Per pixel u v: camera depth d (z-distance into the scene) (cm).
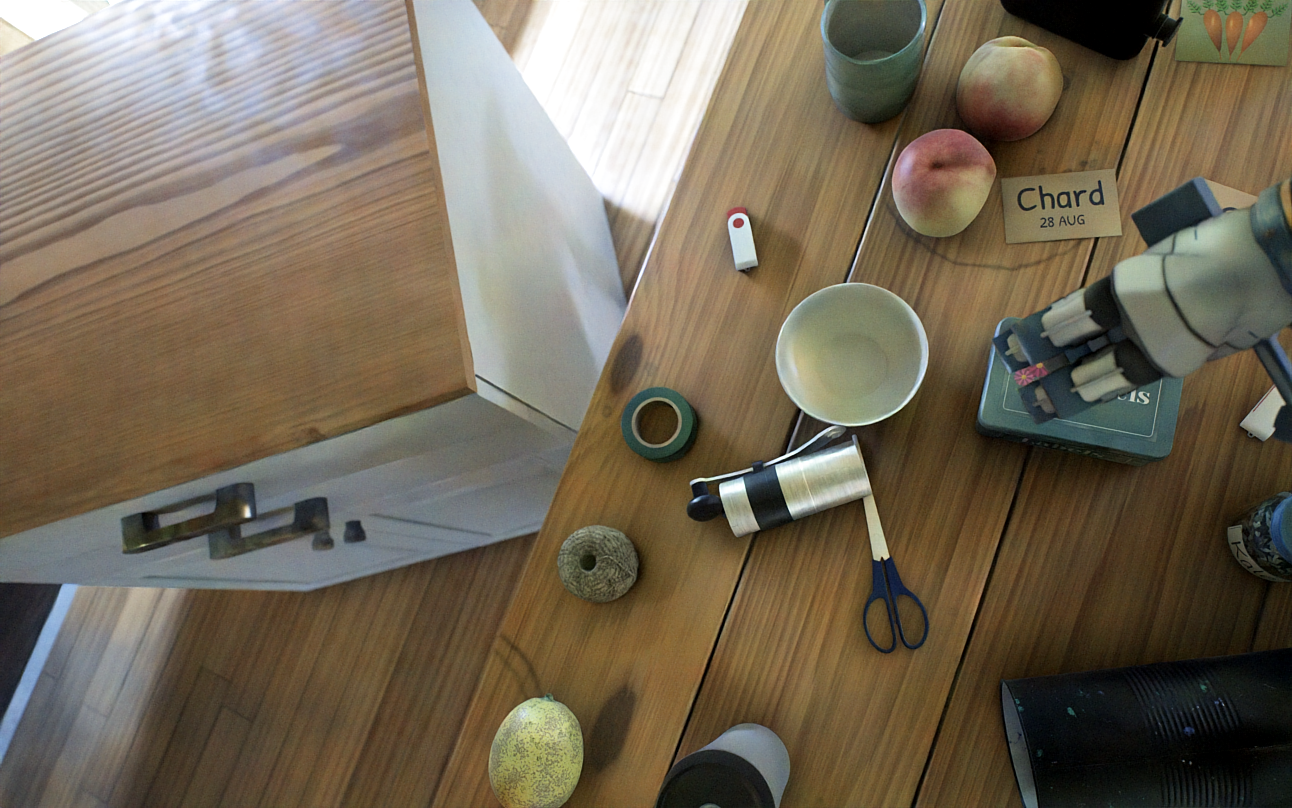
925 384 67.8
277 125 85.9
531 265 103.2
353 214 80.8
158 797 161.0
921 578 64.8
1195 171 65.9
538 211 113.7
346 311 78.6
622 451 73.3
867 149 73.4
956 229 66.2
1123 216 66.6
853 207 72.6
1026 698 54.0
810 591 66.7
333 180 82.4
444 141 85.0
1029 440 62.9
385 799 149.1
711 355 73.0
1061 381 39.8
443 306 75.9
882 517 66.5
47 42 98.2
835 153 74.1
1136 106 69.8
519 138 114.7
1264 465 60.3
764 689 66.0
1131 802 50.3
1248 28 66.9
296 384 78.2
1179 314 34.6
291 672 159.3
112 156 91.2
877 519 66.2
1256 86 66.0
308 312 79.7
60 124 94.5
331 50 86.2
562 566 66.2
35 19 133.3
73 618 175.1
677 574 69.7
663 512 71.2
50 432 84.9
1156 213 38.3
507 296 90.9
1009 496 64.4
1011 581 63.1
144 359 83.7
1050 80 63.7
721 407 71.8
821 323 69.6
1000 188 69.6
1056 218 67.6
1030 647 61.8
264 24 89.5
